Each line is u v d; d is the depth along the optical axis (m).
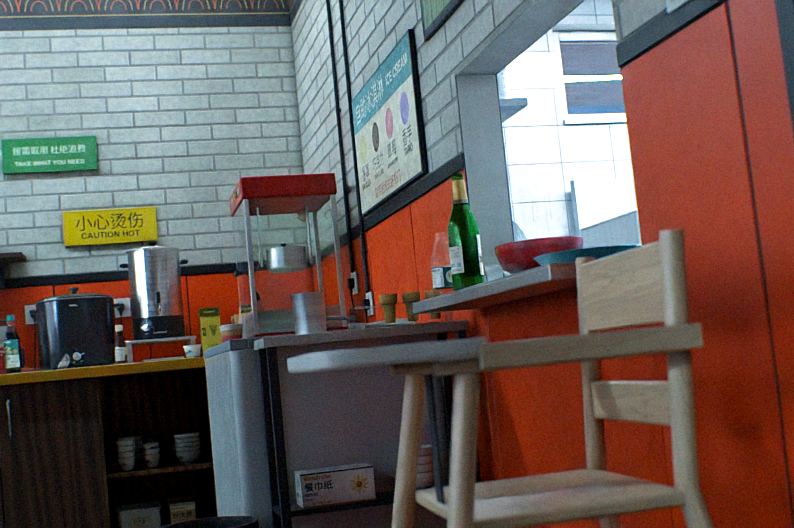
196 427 4.737
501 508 1.333
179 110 4.908
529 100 5.370
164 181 4.851
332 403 2.798
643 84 1.779
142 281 4.441
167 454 4.395
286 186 3.875
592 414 1.647
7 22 4.747
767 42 1.433
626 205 5.355
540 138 5.362
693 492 1.324
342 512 2.772
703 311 1.645
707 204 1.612
